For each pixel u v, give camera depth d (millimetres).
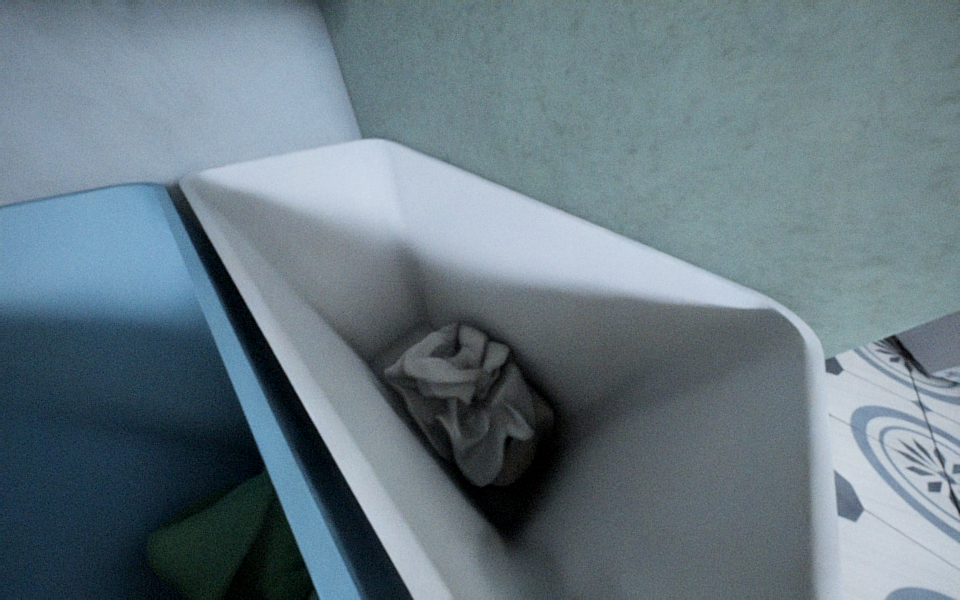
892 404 608
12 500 193
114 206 223
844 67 101
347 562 72
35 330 228
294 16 288
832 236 128
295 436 112
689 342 203
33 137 219
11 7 187
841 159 113
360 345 560
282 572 228
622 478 202
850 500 472
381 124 348
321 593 67
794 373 126
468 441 317
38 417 241
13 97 205
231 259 159
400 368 400
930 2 84
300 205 329
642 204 179
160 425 337
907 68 93
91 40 215
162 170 280
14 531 184
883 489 485
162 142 270
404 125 314
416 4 212
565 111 180
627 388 284
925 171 101
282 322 133
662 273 188
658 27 128
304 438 119
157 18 230
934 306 118
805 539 79
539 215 236
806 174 122
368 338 569
